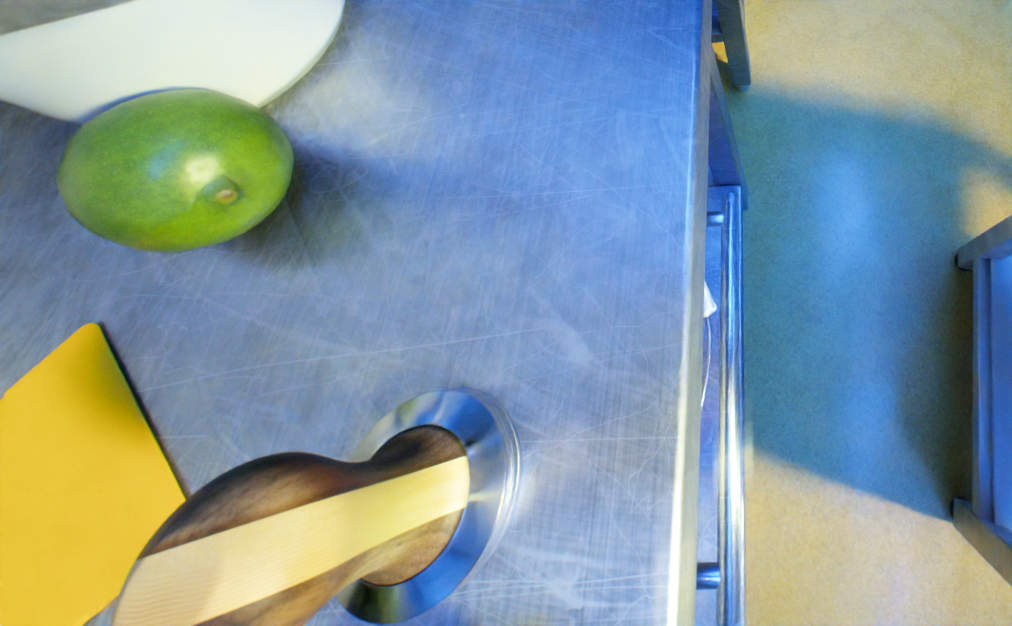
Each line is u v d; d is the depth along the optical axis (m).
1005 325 0.752
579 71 0.262
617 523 0.170
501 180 0.233
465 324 0.203
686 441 0.183
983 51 1.168
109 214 0.179
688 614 0.172
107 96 0.211
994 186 1.007
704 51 0.279
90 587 0.165
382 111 0.255
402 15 0.286
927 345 0.871
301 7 0.255
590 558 0.165
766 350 0.877
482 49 0.272
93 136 0.182
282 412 0.190
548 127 0.246
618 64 0.263
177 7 0.209
